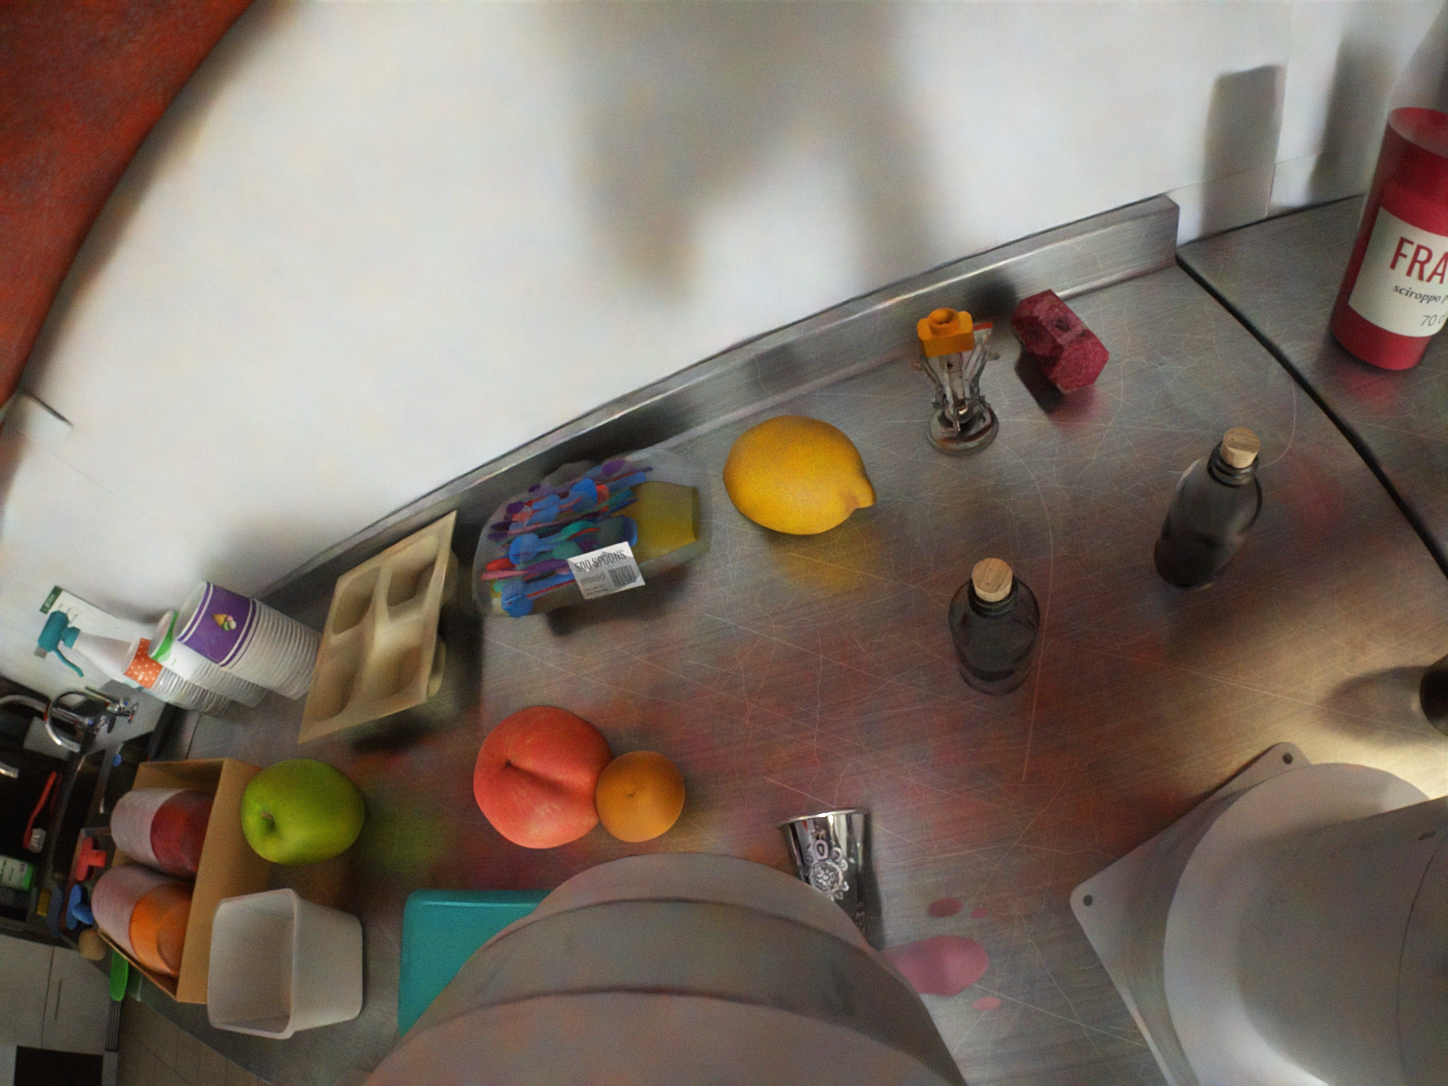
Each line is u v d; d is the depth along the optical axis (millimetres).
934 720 277
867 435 392
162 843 396
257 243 310
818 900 100
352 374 413
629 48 255
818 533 369
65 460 424
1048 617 275
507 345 413
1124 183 319
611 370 442
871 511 359
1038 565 291
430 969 310
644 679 369
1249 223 330
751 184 328
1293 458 243
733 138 303
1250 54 226
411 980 311
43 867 826
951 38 252
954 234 360
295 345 382
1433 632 167
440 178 302
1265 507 241
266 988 344
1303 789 132
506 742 298
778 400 449
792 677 325
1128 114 277
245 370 391
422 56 241
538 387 449
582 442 473
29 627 697
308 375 407
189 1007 393
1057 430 326
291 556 601
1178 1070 128
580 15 238
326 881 400
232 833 416
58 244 222
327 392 424
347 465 495
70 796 923
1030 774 242
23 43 74
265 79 228
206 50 197
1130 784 217
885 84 277
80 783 959
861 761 282
